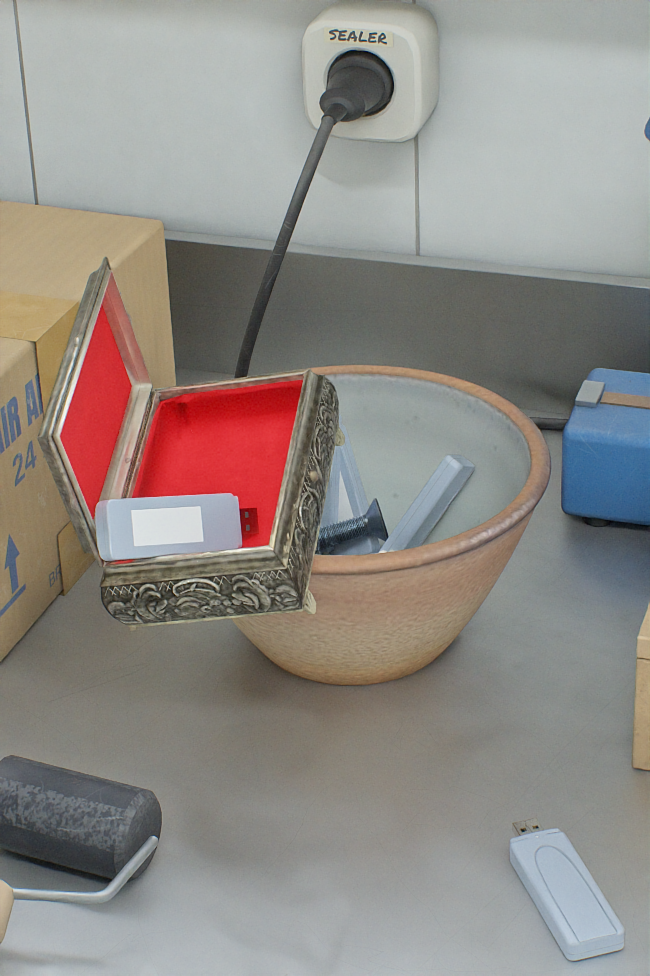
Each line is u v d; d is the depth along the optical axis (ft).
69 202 4.563
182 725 3.546
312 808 3.354
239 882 3.213
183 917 3.153
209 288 4.497
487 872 3.214
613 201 4.191
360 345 4.455
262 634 3.538
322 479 3.323
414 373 3.832
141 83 4.374
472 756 3.450
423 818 3.324
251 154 4.378
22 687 3.652
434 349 4.407
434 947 3.081
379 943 3.092
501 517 3.409
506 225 4.285
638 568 3.897
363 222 4.377
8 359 3.581
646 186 4.156
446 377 3.814
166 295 4.105
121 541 3.155
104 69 4.384
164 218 4.513
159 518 3.201
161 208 4.503
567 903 3.097
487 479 3.743
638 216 4.191
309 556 3.230
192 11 4.262
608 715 3.530
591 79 4.084
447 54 4.146
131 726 3.549
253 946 3.096
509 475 3.681
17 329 3.671
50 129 4.490
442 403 3.811
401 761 3.446
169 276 4.512
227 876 3.226
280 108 4.308
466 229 4.316
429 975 3.034
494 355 4.372
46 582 3.817
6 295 3.785
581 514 3.999
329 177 4.351
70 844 3.171
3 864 3.266
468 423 3.783
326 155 4.329
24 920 3.159
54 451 3.047
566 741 3.475
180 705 3.593
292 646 3.521
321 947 3.089
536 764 3.428
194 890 3.202
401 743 3.485
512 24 4.077
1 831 3.217
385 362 4.457
